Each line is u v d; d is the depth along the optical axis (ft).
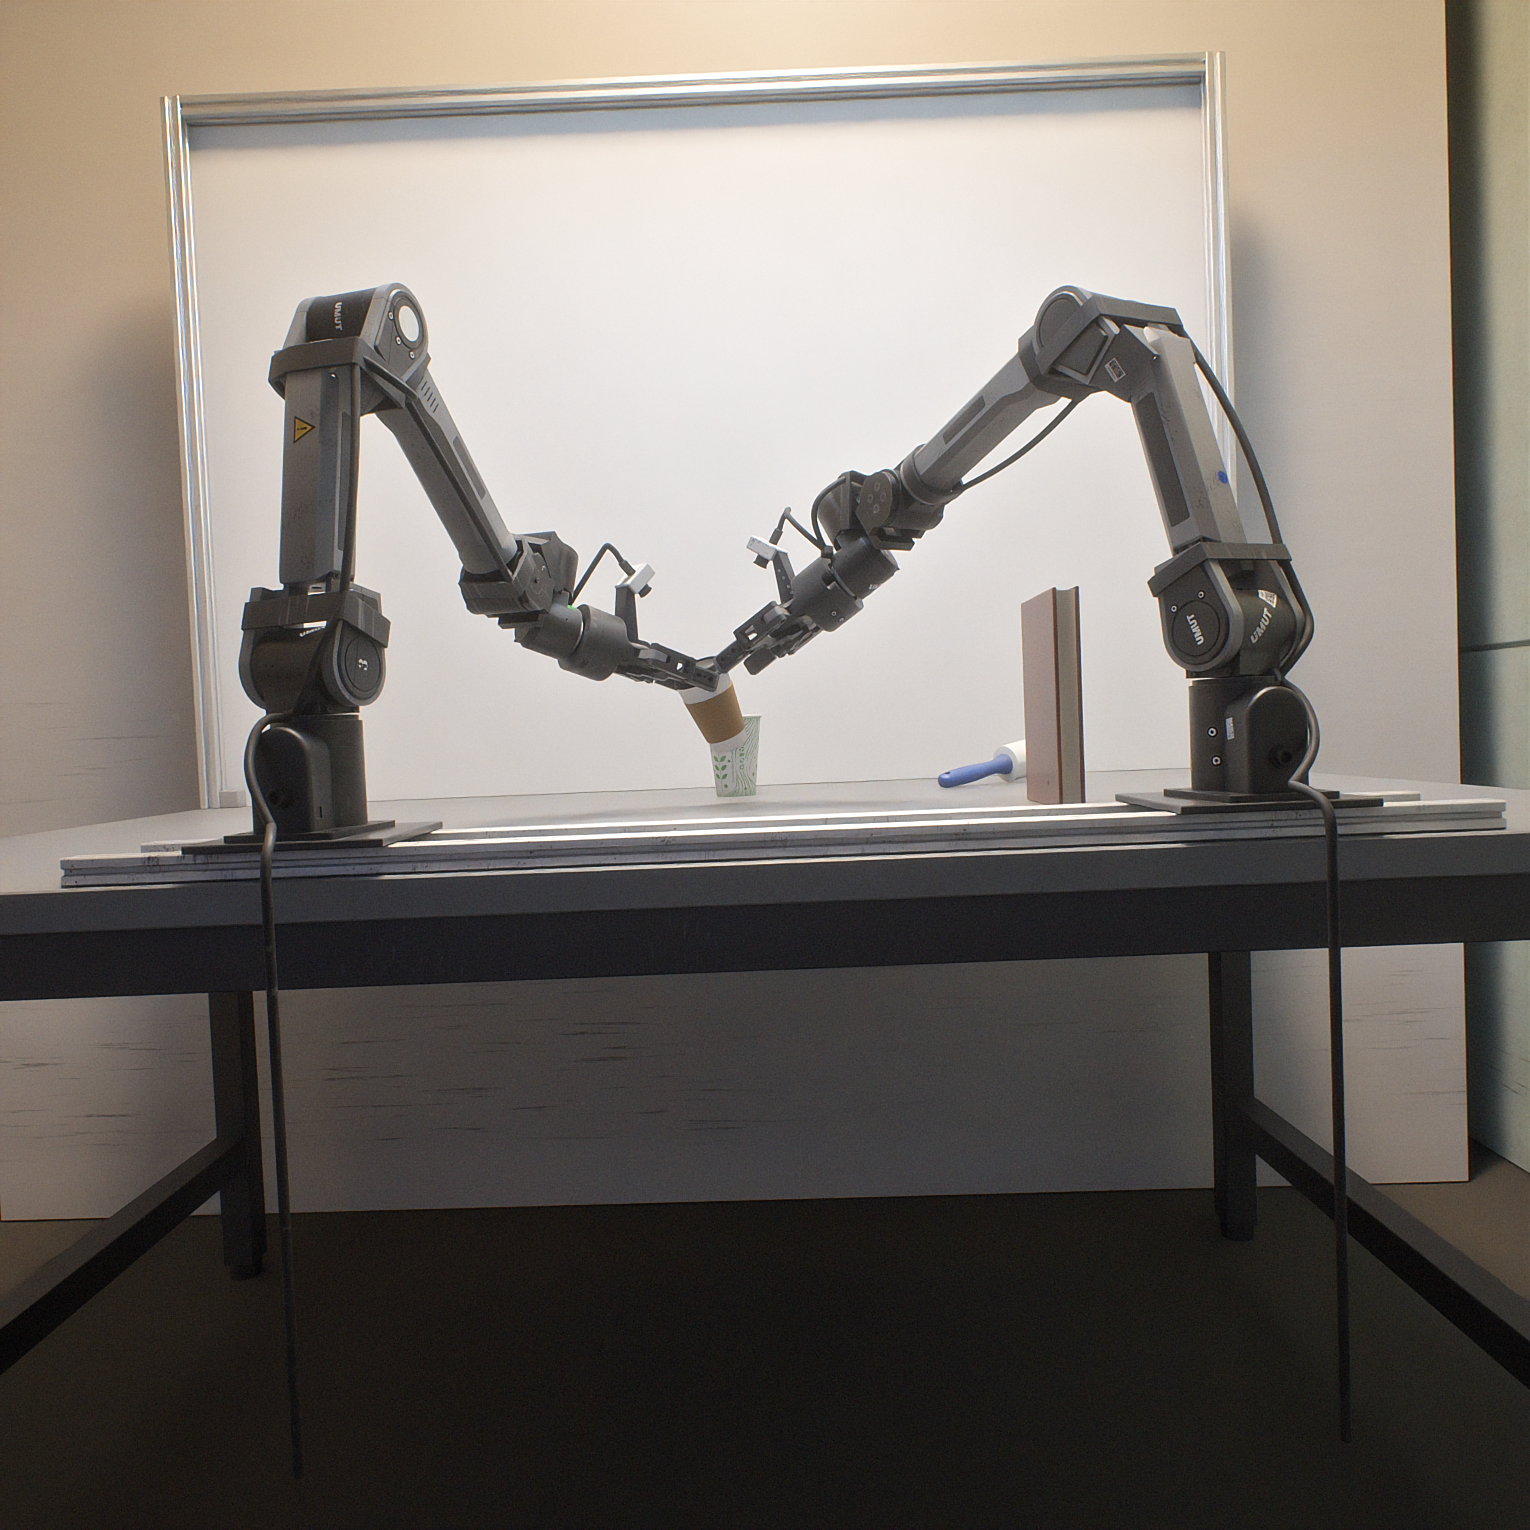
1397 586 5.960
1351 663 5.981
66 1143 6.295
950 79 5.404
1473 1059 6.600
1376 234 5.900
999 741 5.609
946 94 5.503
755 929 2.435
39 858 3.182
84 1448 4.228
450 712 5.610
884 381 5.550
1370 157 5.888
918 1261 5.428
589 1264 5.535
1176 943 2.434
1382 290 5.909
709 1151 6.181
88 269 6.120
